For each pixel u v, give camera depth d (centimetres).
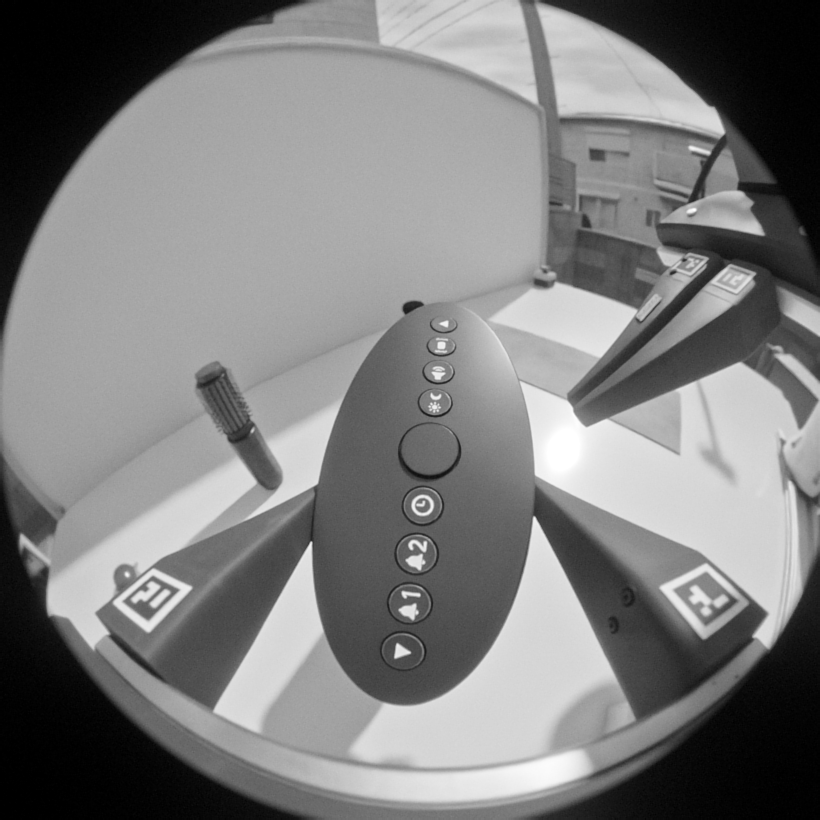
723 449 29.4
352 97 32.6
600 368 8.5
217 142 24.5
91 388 28.1
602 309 78.5
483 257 81.3
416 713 14.0
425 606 6.3
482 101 47.2
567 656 16.2
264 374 56.2
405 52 27.2
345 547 7.3
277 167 35.1
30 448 16.1
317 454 39.0
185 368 43.0
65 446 24.9
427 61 31.6
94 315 24.2
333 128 35.8
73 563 17.2
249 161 31.0
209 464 38.2
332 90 29.3
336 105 32.4
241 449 28.1
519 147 64.4
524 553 7.0
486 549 7.1
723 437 31.3
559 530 6.2
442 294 78.5
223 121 22.2
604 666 14.2
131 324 31.1
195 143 21.8
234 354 49.4
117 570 14.9
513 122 56.8
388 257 61.8
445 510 7.9
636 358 7.0
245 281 44.1
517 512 7.7
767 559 12.7
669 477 28.7
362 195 49.2
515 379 10.5
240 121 24.3
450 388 10.3
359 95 32.9
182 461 38.9
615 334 63.3
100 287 23.1
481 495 8.1
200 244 34.3
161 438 43.9
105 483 33.6
